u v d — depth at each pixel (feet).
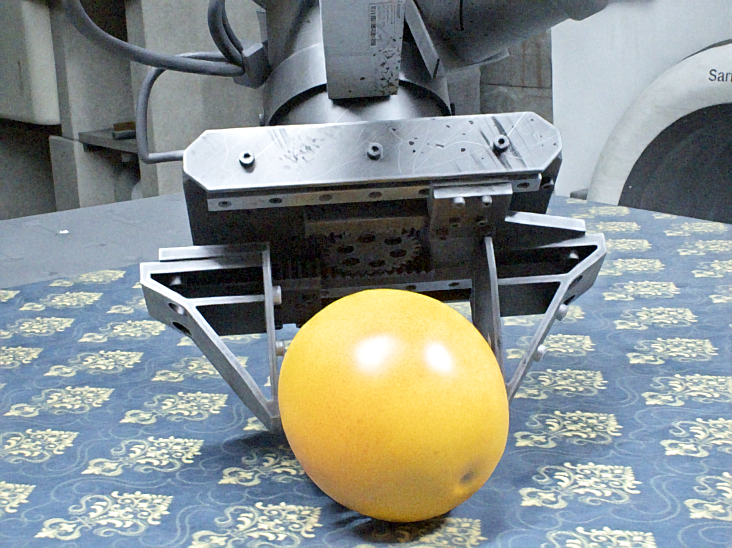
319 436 1.182
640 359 1.717
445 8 1.371
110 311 2.107
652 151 4.340
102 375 1.774
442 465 1.164
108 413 1.620
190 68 1.358
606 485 1.322
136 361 1.829
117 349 1.892
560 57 4.770
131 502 1.345
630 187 4.445
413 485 1.167
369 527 1.255
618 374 1.662
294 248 1.418
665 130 4.257
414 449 1.153
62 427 1.579
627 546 1.186
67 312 2.115
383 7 1.278
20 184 10.981
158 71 1.450
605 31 4.568
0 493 1.387
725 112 4.085
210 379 1.731
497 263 1.377
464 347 1.196
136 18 7.965
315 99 1.382
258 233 1.381
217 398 1.654
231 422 1.564
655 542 1.191
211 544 1.237
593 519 1.245
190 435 1.528
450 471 1.171
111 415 1.612
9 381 1.770
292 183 1.259
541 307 1.391
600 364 1.705
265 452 1.462
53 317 2.089
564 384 1.635
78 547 1.246
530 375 1.677
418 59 1.409
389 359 1.165
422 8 1.379
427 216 1.328
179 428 1.553
